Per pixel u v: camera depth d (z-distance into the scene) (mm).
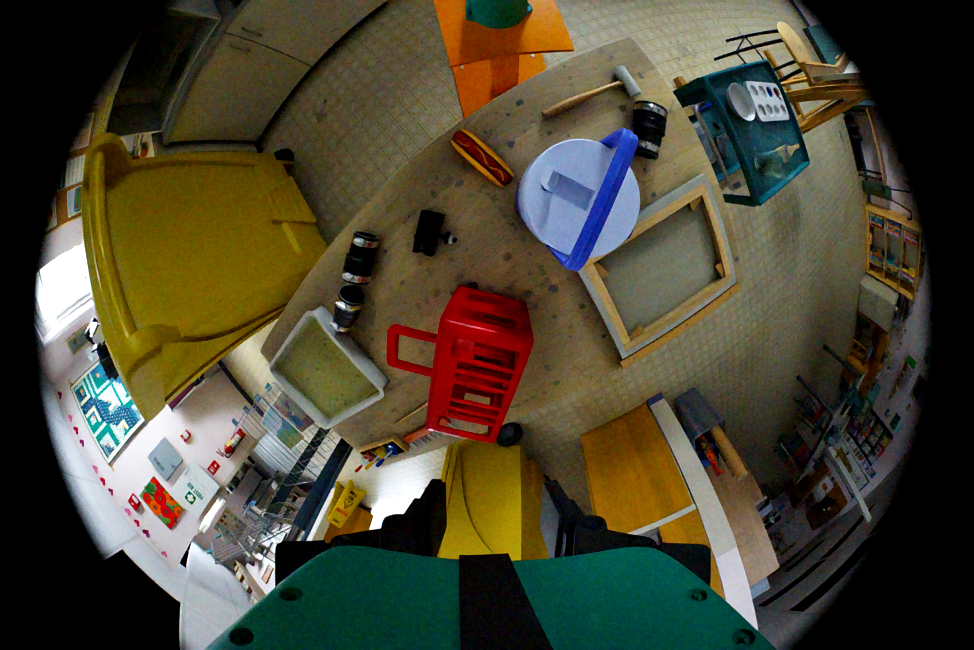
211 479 1205
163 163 290
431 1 646
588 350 612
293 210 964
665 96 328
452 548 1043
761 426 1705
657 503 989
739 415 1634
